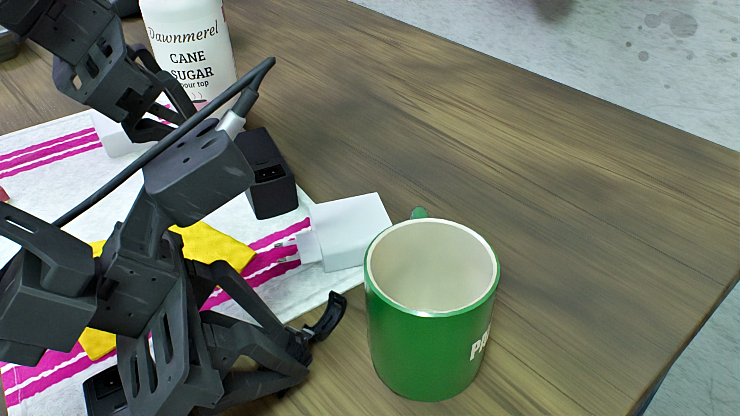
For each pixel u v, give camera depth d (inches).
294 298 16.76
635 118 24.25
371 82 27.61
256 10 35.79
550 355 15.04
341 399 14.21
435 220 13.87
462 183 21.04
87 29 14.26
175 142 11.15
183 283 11.11
